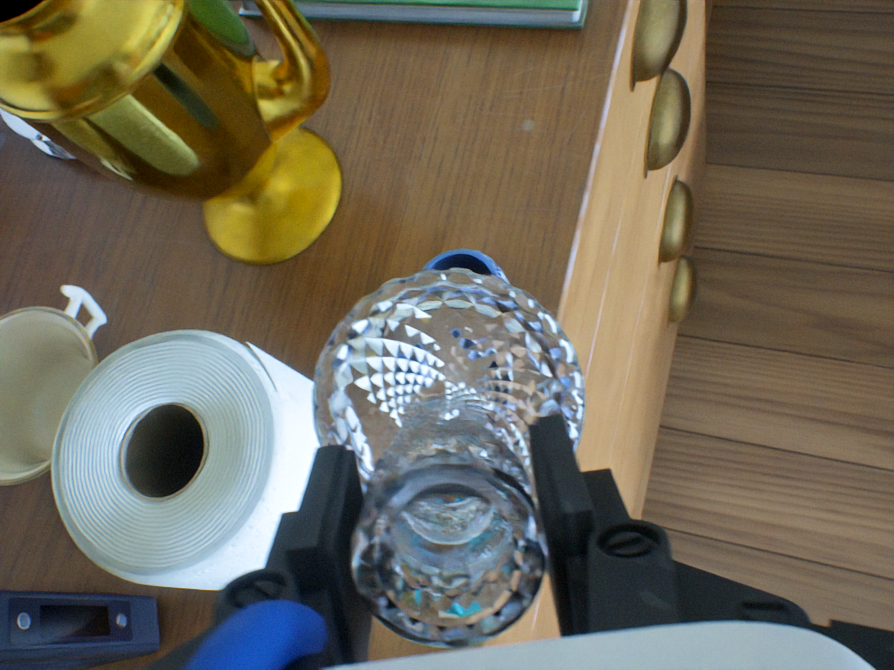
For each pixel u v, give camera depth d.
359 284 0.488
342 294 0.489
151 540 0.371
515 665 0.100
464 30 0.518
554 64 0.496
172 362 0.393
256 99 0.407
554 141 0.482
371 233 0.496
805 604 1.216
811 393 1.292
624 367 0.804
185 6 0.347
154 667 0.130
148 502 0.378
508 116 0.494
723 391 1.326
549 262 0.463
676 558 1.276
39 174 0.573
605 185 0.581
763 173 1.406
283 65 0.398
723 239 1.392
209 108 0.380
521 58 0.502
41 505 0.502
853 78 1.411
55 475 0.392
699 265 1.391
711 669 0.095
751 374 1.322
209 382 0.387
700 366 1.345
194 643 0.134
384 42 0.531
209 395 0.385
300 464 0.383
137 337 0.517
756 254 1.372
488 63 0.507
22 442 0.491
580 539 0.140
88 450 0.391
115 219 0.546
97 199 0.554
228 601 0.136
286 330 0.492
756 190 1.401
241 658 0.091
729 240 1.389
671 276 1.062
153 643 0.448
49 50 0.332
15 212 0.569
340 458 0.171
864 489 1.237
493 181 0.485
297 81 0.399
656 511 1.302
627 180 0.658
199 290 0.515
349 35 0.539
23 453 0.482
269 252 0.503
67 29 0.330
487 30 0.514
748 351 1.333
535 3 0.486
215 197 0.438
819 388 1.291
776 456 1.280
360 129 0.518
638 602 0.119
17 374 0.494
